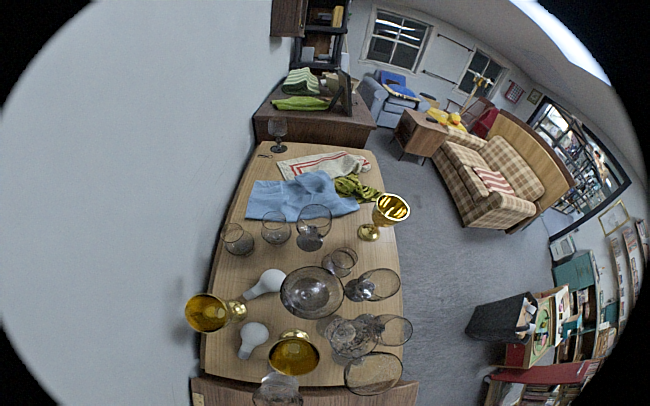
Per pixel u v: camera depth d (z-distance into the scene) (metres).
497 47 0.832
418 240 1.355
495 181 1.268
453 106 2.473
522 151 1.122
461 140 1.613
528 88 1.291
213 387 0.233
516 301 0.660
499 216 1.184
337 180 0.570
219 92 0.360
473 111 2.423
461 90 2.152
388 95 1.779
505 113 1.176
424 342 0.901
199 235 0.419
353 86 0.760
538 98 1.186
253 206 0.523
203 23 0.149
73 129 0.067
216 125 0.407
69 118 0.054
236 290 0.391
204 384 0.233
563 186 0.660
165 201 0.277
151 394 0.111
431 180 1.794
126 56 0.075
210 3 0.108
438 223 1.471
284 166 0.623
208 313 0.281
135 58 0.091
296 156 0.665
